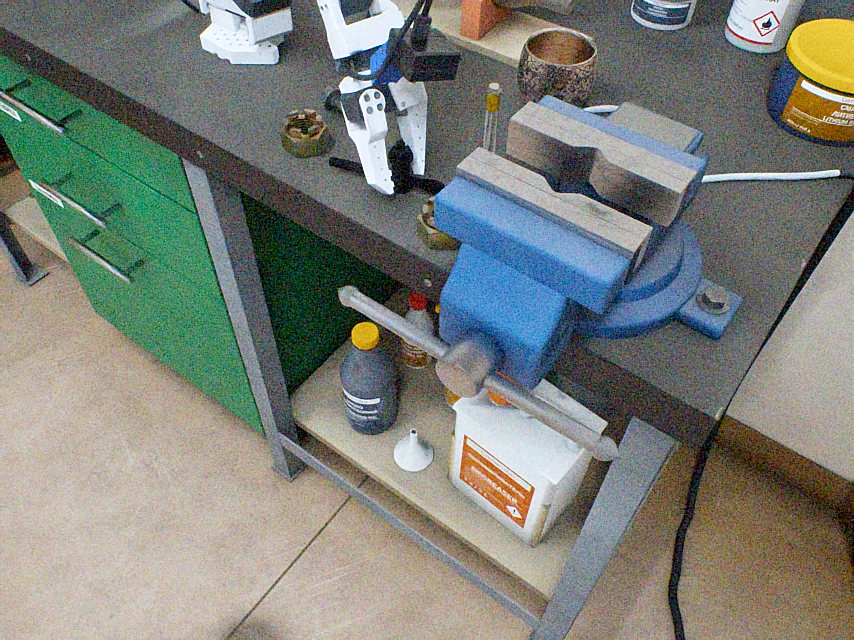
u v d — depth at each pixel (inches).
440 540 53.52
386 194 26.66
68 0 34.93
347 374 46.39
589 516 31.40
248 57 31.43
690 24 34.50
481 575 51.96
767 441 55.40
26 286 68.22
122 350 63.79
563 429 17.57
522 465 39.91
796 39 28.35
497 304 18.41
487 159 18.59
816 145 28.88
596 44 33.26
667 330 22.90
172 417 59.65
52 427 58.89
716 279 24.29
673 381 21.69
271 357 45.18
